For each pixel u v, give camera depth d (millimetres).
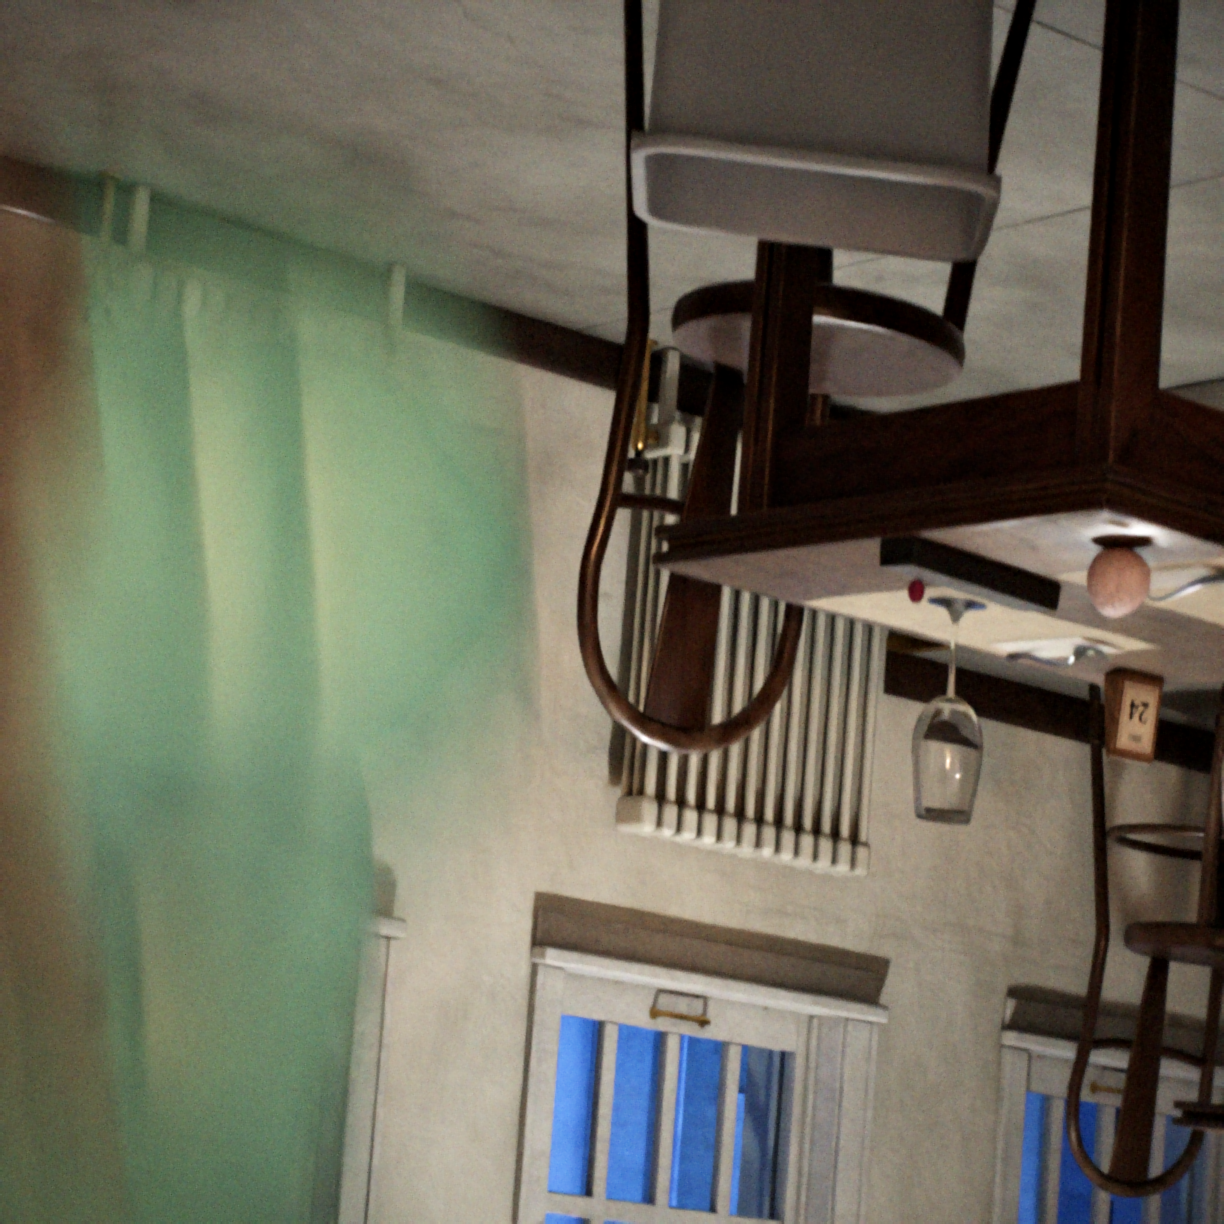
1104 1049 7625
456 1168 6680
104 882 74
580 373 6916
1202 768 7908
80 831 70
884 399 7143
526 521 77
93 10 5306
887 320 4316
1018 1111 7523
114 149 6055
